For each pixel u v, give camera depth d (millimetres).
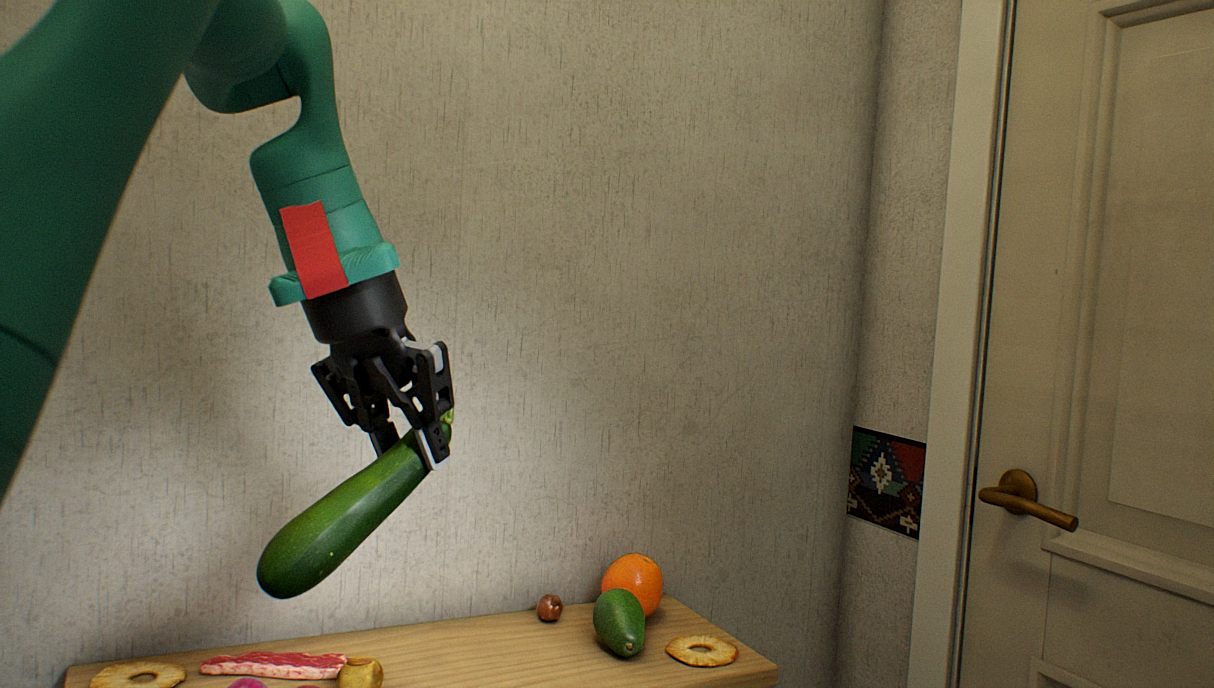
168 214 898
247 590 962
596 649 1002
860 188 1290
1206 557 897
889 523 1253
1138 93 963
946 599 1146
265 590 691
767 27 1196
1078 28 1018
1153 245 941
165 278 902
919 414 1210
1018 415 1076
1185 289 912
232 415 940
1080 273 1010
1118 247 981
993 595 1102
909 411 1225
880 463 1271
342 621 1010
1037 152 1061
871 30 1275
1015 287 1084
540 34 1056
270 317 949
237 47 542
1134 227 960
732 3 1169
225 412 937
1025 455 1067
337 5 953
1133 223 962
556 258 1089
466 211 1034
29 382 295
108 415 889
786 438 1268
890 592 1249
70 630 890
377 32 973
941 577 1154
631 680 930
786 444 1269
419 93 999
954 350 1143
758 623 1274
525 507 1098
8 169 288
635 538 1171
